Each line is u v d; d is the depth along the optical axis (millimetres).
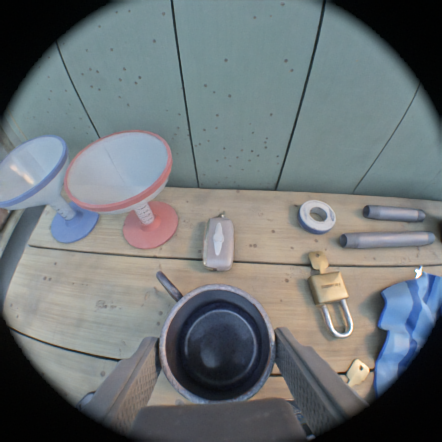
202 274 261
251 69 193
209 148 278
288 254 273
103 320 230
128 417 75
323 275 242
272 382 196
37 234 295
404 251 270
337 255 271
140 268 266
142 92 217
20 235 1278
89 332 222
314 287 236
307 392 82
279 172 307
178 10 153
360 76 184
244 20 158
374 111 212
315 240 284
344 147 258
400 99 194
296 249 277
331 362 203
